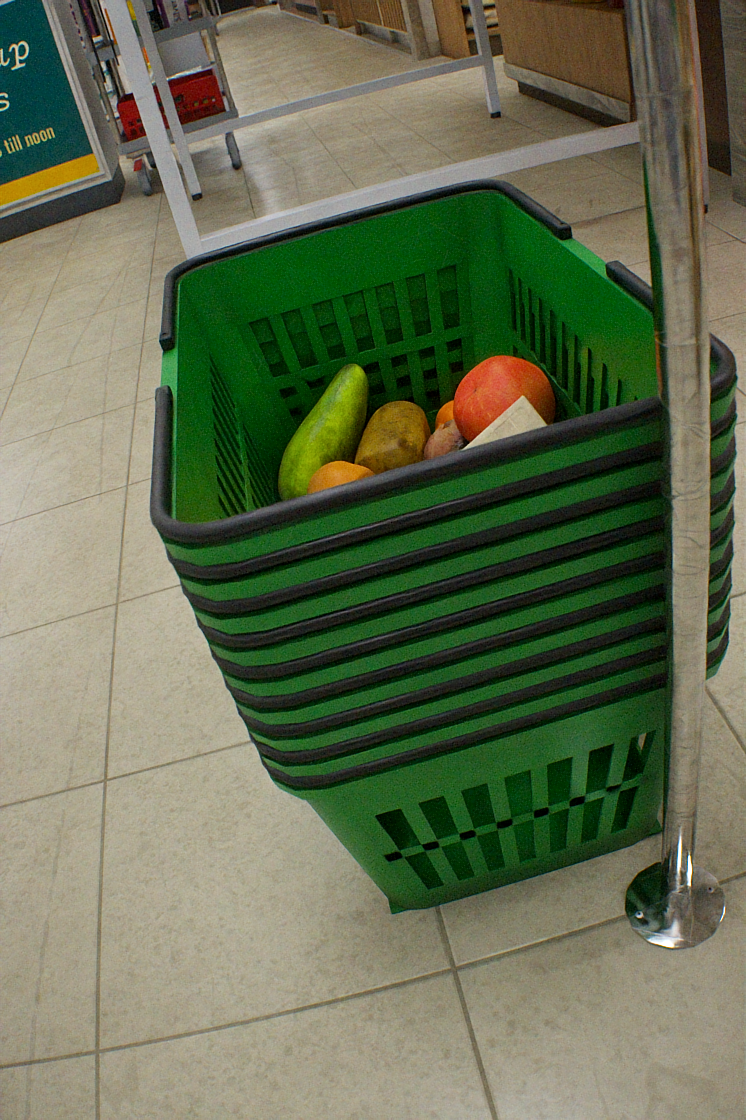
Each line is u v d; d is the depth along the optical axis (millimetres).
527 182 2178
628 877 689
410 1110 579
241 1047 644
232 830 817
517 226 736
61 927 765
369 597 463
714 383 428
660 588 496
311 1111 592
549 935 666
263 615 456
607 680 530
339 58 5054
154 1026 671
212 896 763
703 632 469
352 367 819
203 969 706
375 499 431
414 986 657
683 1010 590
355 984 669
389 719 516
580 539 468
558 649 510
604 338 600
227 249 785
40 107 2827
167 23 2856
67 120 2872
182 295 758
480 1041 610
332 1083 607
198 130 2680
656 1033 582
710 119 1844
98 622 1119
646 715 578
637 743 750
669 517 427
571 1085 568
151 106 1455
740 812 708
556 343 718
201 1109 607
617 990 616
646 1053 572
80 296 2259
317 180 2645
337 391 815
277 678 487
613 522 462
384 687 500
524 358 806
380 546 445
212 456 617
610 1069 570
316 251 795
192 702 967
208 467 589
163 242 2481
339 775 538
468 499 438
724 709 797
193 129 2918
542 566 474
